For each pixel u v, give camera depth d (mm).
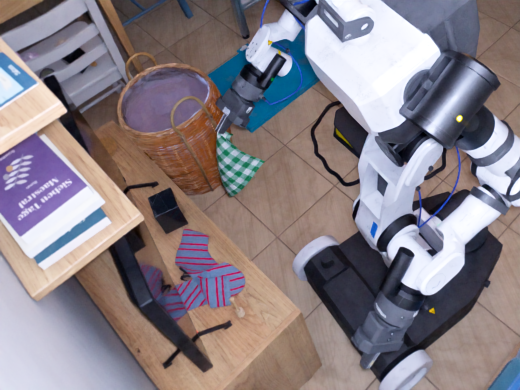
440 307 1931
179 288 1562
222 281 1555
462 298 1945
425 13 1051
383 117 1065
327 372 1983
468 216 1142
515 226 2288
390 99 1026
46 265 933
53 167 949
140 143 2145
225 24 3217
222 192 2493
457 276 1996
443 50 1096
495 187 1147
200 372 1418
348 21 944
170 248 1646
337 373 1979
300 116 2741
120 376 1112
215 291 1538
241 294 1541
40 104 761
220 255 1620
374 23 994
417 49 1019
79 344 990
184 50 3102
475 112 962
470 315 2074
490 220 1151
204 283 1542
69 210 916
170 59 3064
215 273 1560
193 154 2195
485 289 2131
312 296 2163
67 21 2057
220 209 2439
